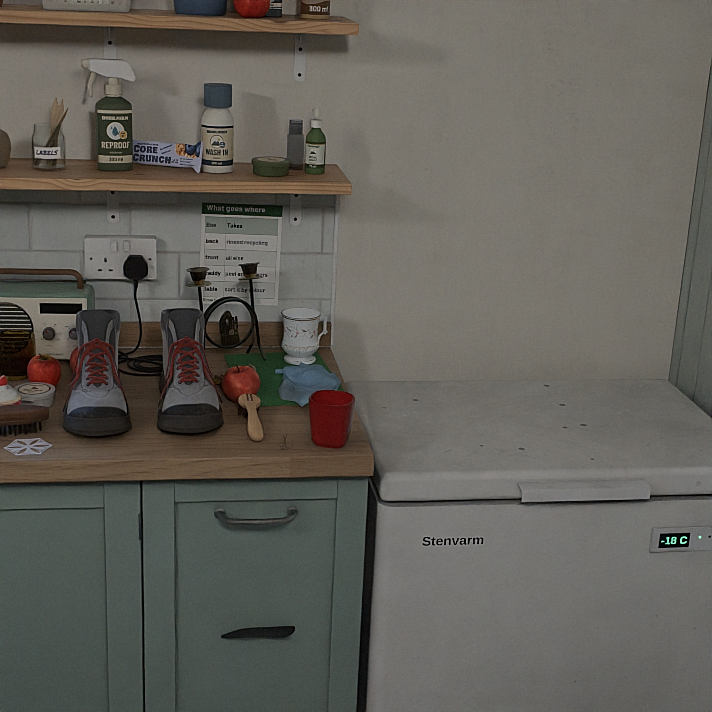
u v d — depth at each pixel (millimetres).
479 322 2708
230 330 2612
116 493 2088
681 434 2391
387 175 2571
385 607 2235
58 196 2486
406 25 2476
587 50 2546
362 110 2519
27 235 2503
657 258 2721
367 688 2313
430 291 2668
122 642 2183
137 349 2585
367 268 2630
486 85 2539
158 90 2446
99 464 2029
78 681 2204
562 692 2351
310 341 2509
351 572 2204
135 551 2128
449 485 2167
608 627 2318
